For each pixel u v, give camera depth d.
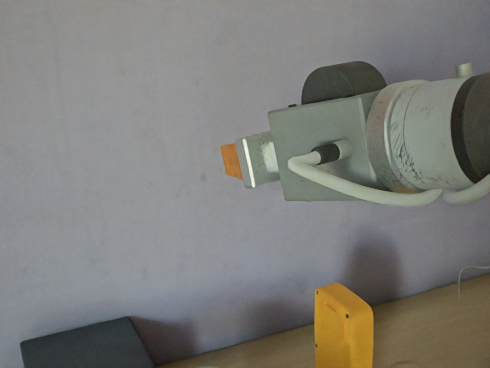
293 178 0.447
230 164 0.500
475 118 0.331
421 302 0.875
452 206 0.877
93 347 0.681
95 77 0.645
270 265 0.793
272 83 0.721
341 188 0.372
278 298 0.813
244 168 0.455
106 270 0.713
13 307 0.685
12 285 0.677
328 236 0.813
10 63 0.611
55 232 0.678
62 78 0.633
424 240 0.876
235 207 0.750
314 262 0.817
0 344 0.691
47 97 0.633
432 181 0.371
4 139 0.630
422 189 0.392
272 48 0.708
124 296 0.731
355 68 0.423
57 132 0.647
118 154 0.678
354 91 0.409
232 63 0.696
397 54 0.771
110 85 0.653
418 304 0.871
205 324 0.783
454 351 0.769
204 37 0.675
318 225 0.802
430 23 0.776
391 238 0.853
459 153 0.342
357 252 0.838
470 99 0.337
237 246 0.767
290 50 0.717
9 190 0.646
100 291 0.718
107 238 0.702
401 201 0.377
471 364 0.743
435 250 0.890
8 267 0.669
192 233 0.739
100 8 0.627
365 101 0.388
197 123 0.701
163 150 0.696
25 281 0.681
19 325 0.693
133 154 0.685
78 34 0.626
